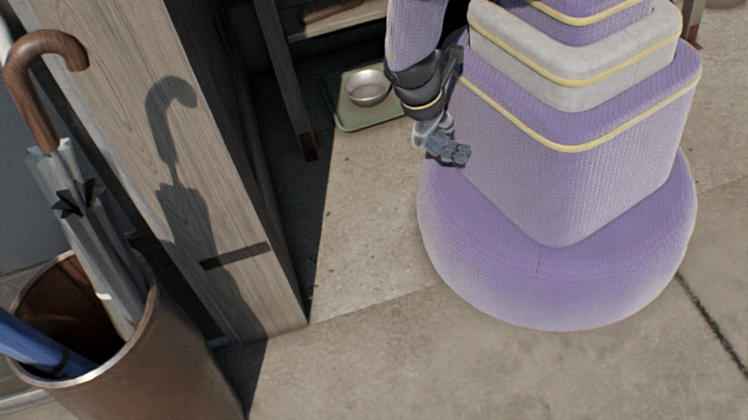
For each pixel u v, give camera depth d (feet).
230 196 2.884
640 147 3.037
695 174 4.308
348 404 3.508
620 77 2.749
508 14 2.916
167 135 2.520
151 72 2.281
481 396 3.431
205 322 3.654
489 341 3.663
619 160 2.994
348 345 3.775
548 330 3.637
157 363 2.486
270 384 3.658
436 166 3.906
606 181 3.062
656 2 2.850
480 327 3.735
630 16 2.708
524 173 3.105
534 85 2.848
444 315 3.828
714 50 5.258
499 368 3.532
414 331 3.781
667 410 3.194
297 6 4.504
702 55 5.228
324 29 4.278
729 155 4.385
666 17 2.754
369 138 5.033
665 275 3.461
